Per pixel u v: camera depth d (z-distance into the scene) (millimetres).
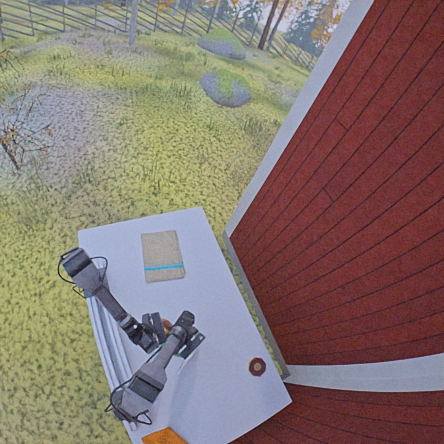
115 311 566
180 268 1075
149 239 1107
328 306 1092
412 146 592
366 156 774
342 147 869
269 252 1533
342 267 982
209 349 895
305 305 1265
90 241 990
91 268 529
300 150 1101
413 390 545
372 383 784
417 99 526
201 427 677
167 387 743
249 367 886
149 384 435
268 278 1597
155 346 646
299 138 1087
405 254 683
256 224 1623
